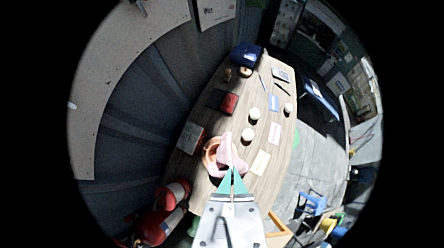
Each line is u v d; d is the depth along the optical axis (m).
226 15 0.262
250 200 0.090
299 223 0.665
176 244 0.266
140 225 0.088
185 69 0.308
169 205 0.173
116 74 0.063
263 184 0.327
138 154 0.208
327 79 1.426
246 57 0.433
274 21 1.038
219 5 0.173
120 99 0.109
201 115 0.417
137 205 0.169
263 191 0.317
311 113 1.274
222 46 0.488
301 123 1.217
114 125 0.097
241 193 0.105
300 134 1.165
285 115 0.415
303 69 1.677
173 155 0.364
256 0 0.232
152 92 0.208
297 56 1.893
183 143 0.292
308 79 0.982
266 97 0.444
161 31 0.101
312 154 1.058
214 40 0.356
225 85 0.464
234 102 0.418
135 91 0.148
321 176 0.913
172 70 0.248
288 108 0.385
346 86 0.840
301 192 0.863
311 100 1.364
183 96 0.344
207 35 0.300
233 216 0.065
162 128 0.312
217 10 0.193
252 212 0.068
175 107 0.352
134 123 0.165
